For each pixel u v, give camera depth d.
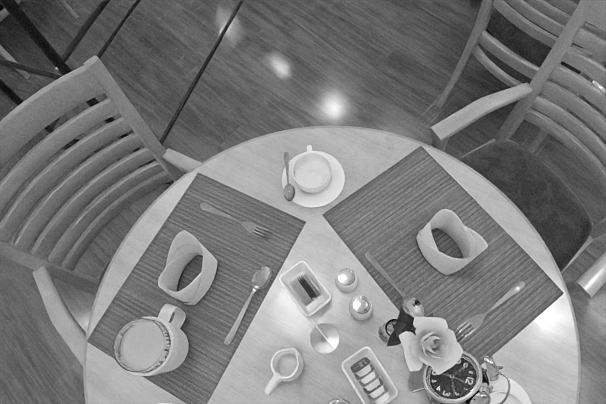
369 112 1.924
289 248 0.965
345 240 0.964
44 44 1.029
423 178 1.008
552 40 1.310
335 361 0.873
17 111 0.864
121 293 0.952
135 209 1.819
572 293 1.039
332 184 1.004
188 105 1.998
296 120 1.933
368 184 1.011
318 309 0.864
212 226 0.996
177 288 0.948
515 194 1.233
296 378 0.866
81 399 1.549
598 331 1.523
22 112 0.871
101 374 0.891
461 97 1.922
